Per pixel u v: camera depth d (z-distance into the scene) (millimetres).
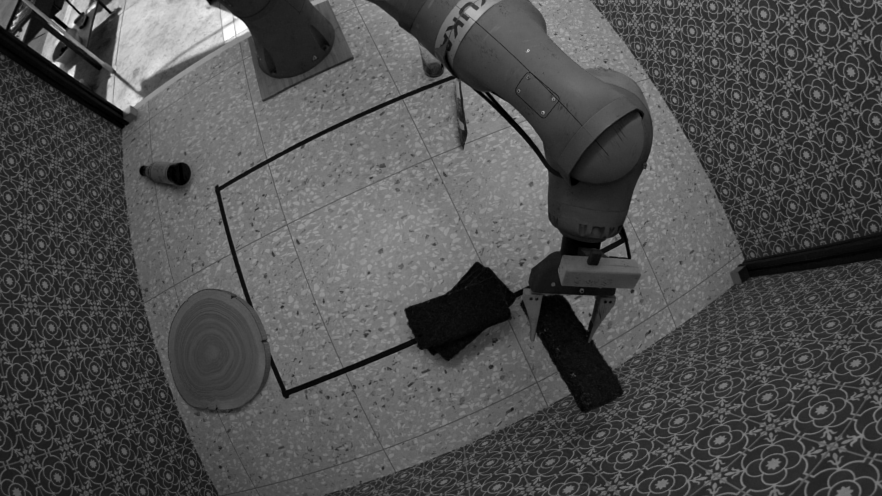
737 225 781
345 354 749
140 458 509
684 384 505
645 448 404
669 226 804
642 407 517
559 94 310
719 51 601
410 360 749
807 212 540
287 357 745
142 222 791
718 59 616
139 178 812
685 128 835
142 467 500
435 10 356
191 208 798
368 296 770
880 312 264
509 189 812
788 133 521
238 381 708
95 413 450
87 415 427
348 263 781
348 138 829
